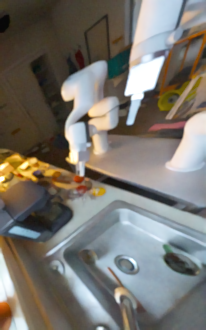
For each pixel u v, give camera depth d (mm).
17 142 3494
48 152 3101
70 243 506
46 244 553
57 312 355
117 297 247
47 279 455
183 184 524
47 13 2274
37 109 3255
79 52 2473
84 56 2548
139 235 551
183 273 398
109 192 592
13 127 3203
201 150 462
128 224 601
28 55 2508
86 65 2663
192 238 359
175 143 687
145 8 226
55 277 446
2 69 2454
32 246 578
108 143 911
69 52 2649
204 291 357
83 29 2212
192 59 3077
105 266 529
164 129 1140
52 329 299
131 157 762
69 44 2539
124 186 1228
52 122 3683
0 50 2289
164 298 404
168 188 540
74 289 399
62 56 2810
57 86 3194
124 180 696
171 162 595
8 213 381
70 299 386
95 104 651
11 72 2557
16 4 1563
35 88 2949
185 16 243
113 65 1962
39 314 330
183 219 399
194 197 475
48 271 470
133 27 2924
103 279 503
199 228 368
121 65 1952
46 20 2349
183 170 559
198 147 455
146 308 406
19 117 3131
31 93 2970
